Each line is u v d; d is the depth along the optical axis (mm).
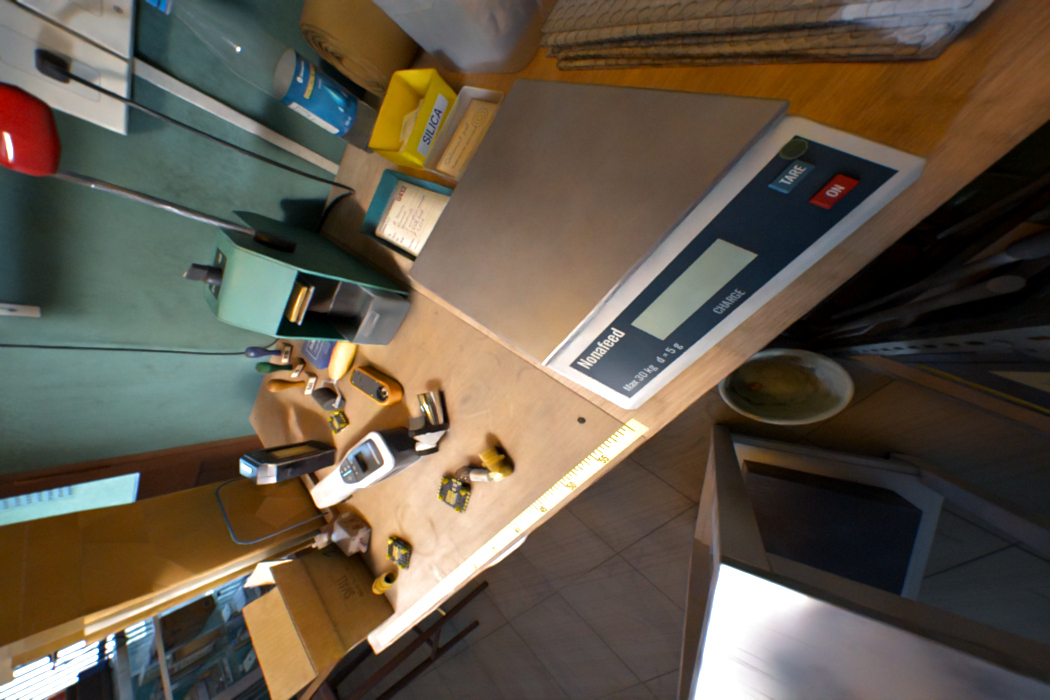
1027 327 248
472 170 258
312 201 501
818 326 702
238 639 1445
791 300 186
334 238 494
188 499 433
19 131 187
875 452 705
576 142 206
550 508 280
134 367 518
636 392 215
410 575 398
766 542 623
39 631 274
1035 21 138
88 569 324
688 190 170
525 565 1253
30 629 272
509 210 238
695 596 596
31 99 184
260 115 397
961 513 639
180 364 560
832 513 568
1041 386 399
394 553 400
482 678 1395
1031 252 242
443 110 327
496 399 314
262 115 398
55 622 283
